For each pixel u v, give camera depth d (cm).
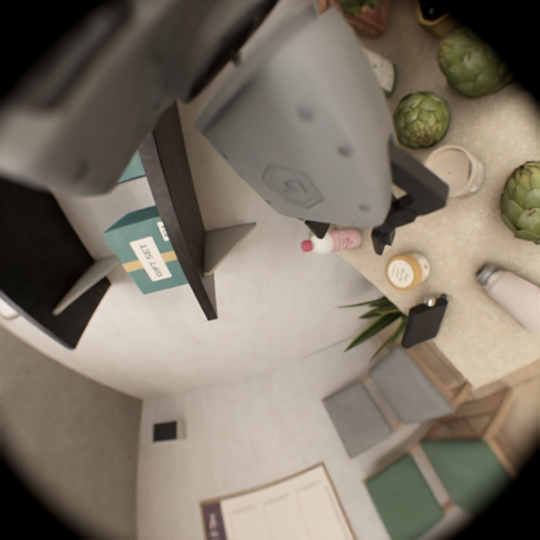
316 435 87.0
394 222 9.2
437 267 23.8
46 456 26.0
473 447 30.6
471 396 57.9
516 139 7.5
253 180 10.4
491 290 13.4
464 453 33.1
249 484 65.3
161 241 24.0
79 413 50.2
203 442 84.8
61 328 21.3
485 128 10.2
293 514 50.7
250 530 44.6
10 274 13.1
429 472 52.4
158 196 15.1
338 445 79.8
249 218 44.3
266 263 56.2
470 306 18.5
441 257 22.7
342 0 7.1
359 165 5.1
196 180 33.9
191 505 53.3
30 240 17.0
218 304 61.2
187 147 28.8
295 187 8.8
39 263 18.7
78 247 29.3
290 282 66.2
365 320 131.3
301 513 50.8
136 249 23.1
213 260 30.3
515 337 11.7
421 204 6.6
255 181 10.4
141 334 58.1
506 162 9.6
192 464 72.8
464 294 19.4
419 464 58.1
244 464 74.8
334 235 40.2
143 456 71.8
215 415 100.4
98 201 27.8
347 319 113.0
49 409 37.0
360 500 51.6
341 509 49.2
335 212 9.1
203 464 73.5
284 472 70.4
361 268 45.8
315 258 62.3
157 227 22.3
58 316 21.2
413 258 25.3
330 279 74.1
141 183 29.7
